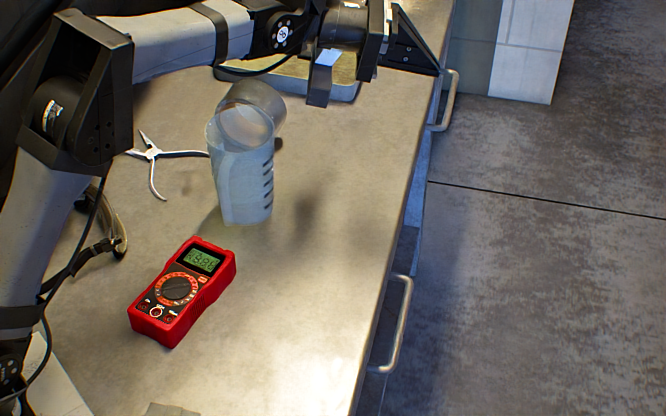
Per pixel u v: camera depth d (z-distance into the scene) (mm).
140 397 983
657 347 2112
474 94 2806
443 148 2625
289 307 1071
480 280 2264
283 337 1040
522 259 2313
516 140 2647
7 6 1265
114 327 1052
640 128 2681
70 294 1089
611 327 2155
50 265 1122
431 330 2154
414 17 1512
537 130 2679
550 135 2662
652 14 3117
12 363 866
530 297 2223
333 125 1312
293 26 959
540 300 2216
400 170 1241
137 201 1202
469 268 2293
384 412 1994
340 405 974
